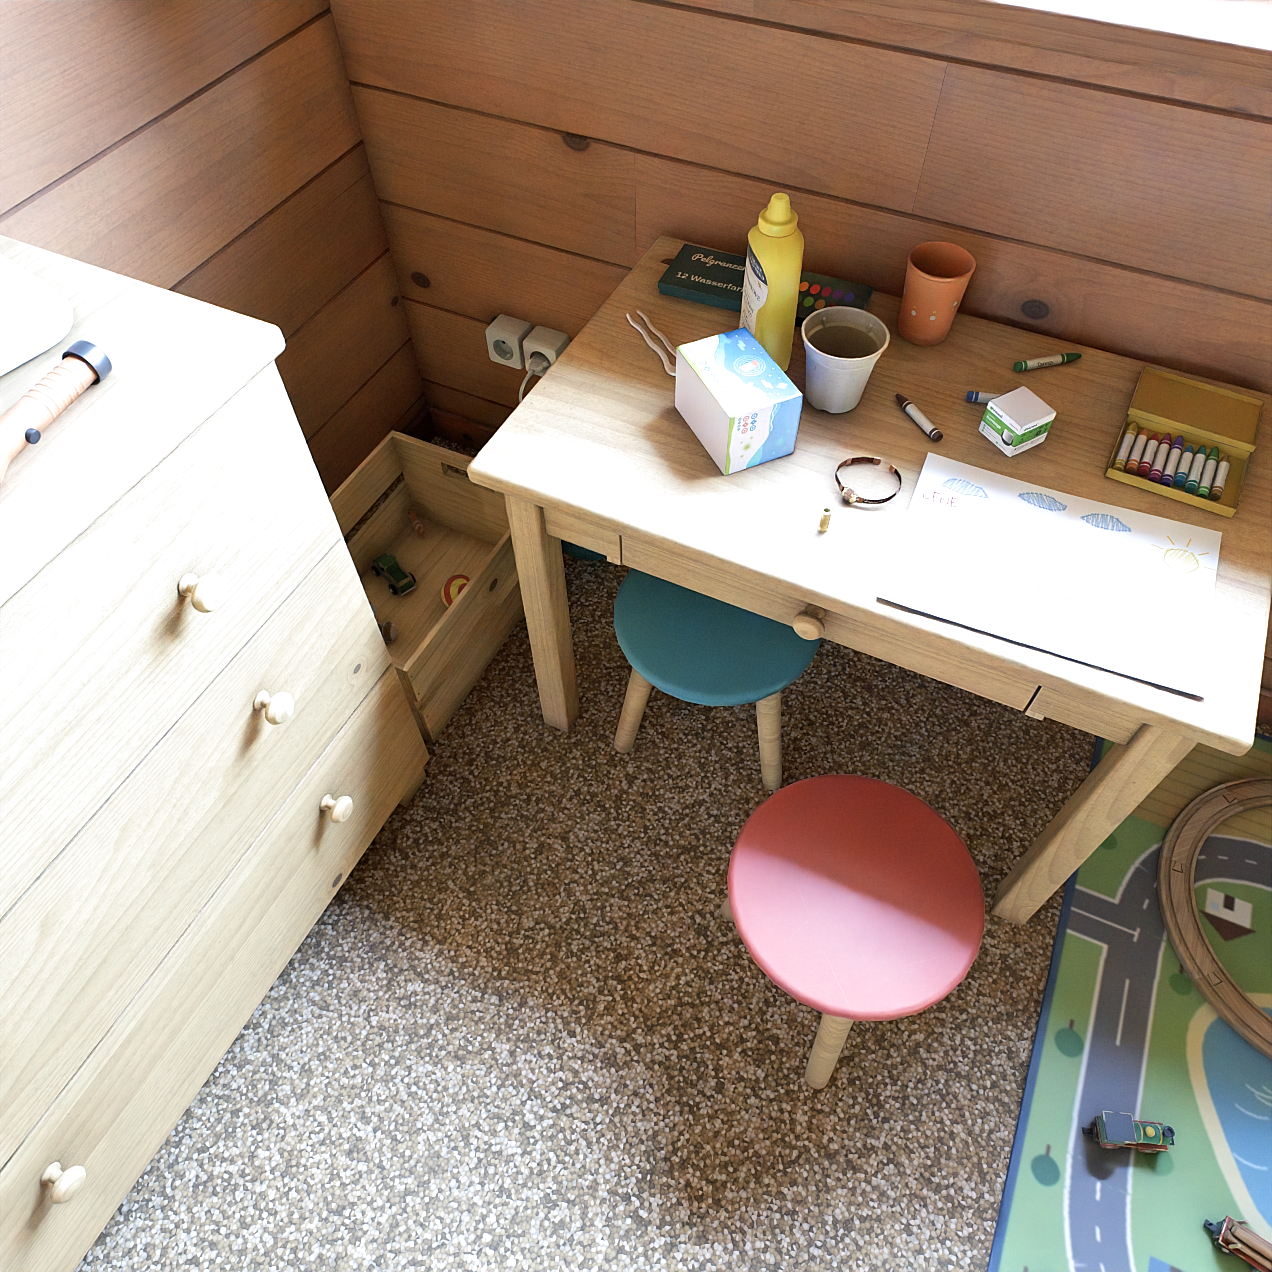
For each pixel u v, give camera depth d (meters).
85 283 0.805
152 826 0.861
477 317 1.576
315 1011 1.227
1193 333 1.083
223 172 1.199
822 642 1.563
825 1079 1.144
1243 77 0.783
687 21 1.072
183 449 0.736
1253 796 1.375
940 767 1.427
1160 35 0.787
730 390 0.960
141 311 0.781
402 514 1.685
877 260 1.187
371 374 1.621
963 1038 1.202
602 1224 1.087
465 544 1.683
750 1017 1.219
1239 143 0.928
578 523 1.059
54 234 1.028
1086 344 1.148
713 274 1.187
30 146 0.972
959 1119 1.148
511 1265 1.065
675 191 1.239
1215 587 0.910
